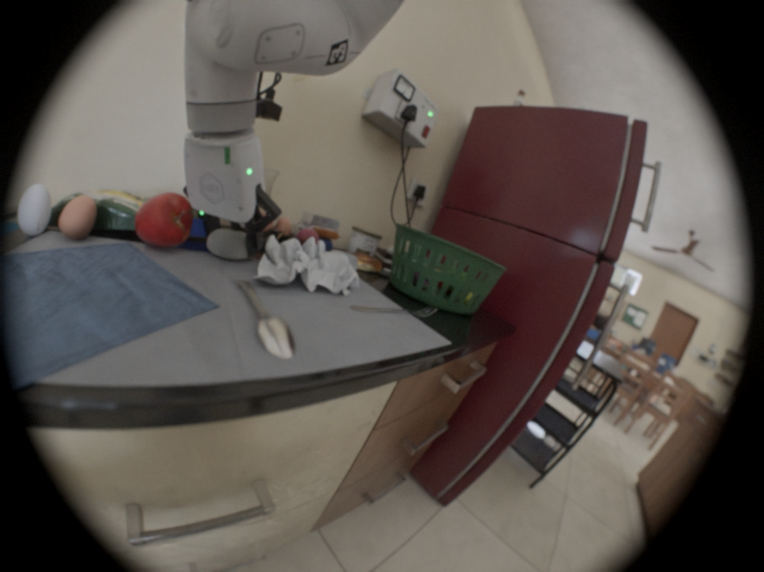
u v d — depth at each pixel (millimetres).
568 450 762
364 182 694
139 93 245
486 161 730
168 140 331
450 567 452
